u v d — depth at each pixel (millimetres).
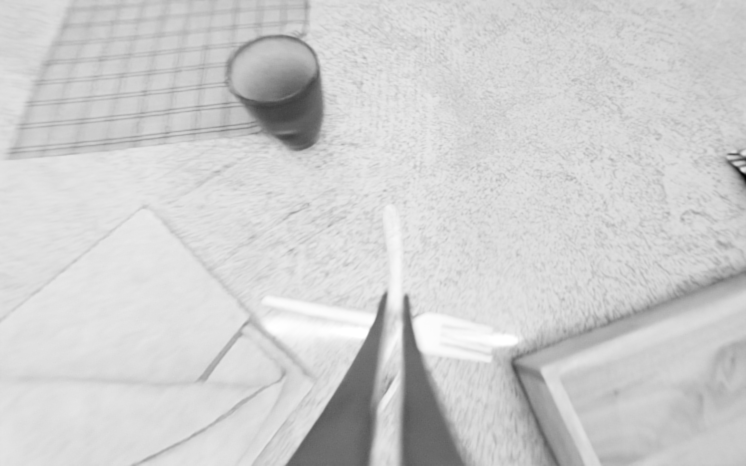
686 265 271
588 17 389
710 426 218
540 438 225
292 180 306
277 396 224
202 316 256
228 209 295
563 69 357
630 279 267
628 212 290
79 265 274
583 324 254
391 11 396
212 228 288
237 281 270
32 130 330
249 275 271
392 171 309
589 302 260
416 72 357
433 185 303
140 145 322
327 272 272
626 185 301
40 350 248
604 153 315
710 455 212
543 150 317
